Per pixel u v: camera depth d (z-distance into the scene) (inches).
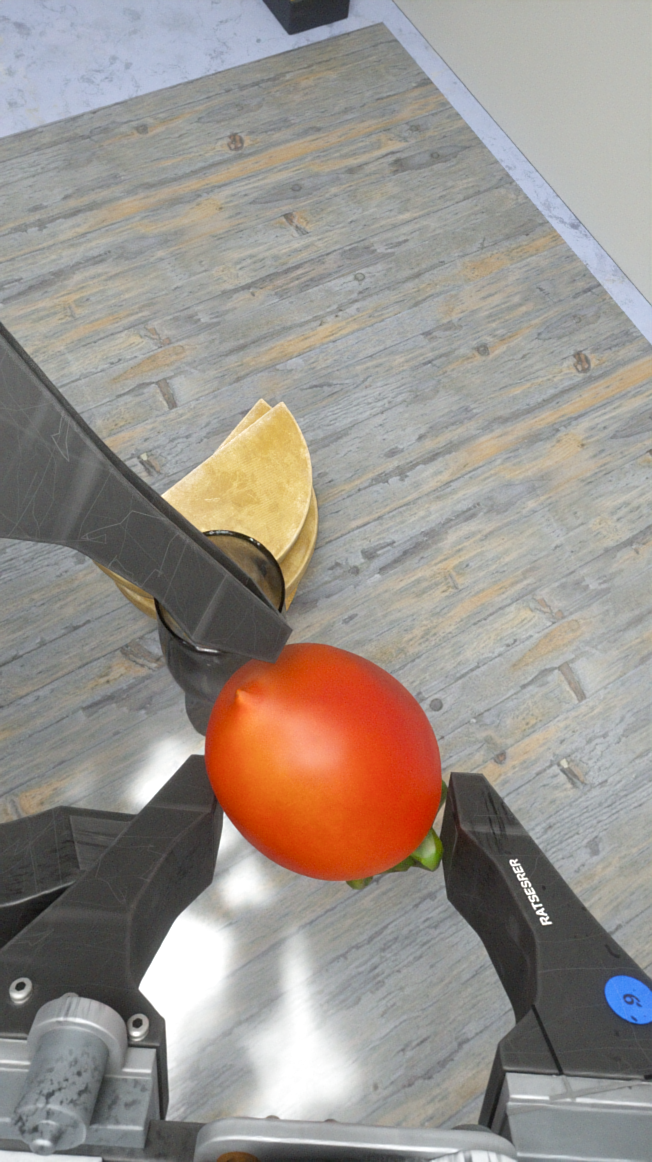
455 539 22.13
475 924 7.50
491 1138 4.57
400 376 24.03
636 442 23.95
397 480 22.66
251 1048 17.05
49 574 20.62
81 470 5.16
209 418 22.84
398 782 6.93
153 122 27.00
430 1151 4.49
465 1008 17.74
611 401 24.44
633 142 23.82
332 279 25.19
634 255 25.74
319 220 26.06
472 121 28.56
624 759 20.23
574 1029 5.67
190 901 7.61
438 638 20.98
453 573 21.73
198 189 26.07
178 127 27.03
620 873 19.16
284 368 23.74
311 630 20.73
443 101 28.77
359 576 21.43
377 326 24.66
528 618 21.44
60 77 27.41
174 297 24.33
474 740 20.04
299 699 6.82
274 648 6.42
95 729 19.25
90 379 22.95
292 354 23.95
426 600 21.36
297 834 6.84
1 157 25.77
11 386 4.77
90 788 18.73
